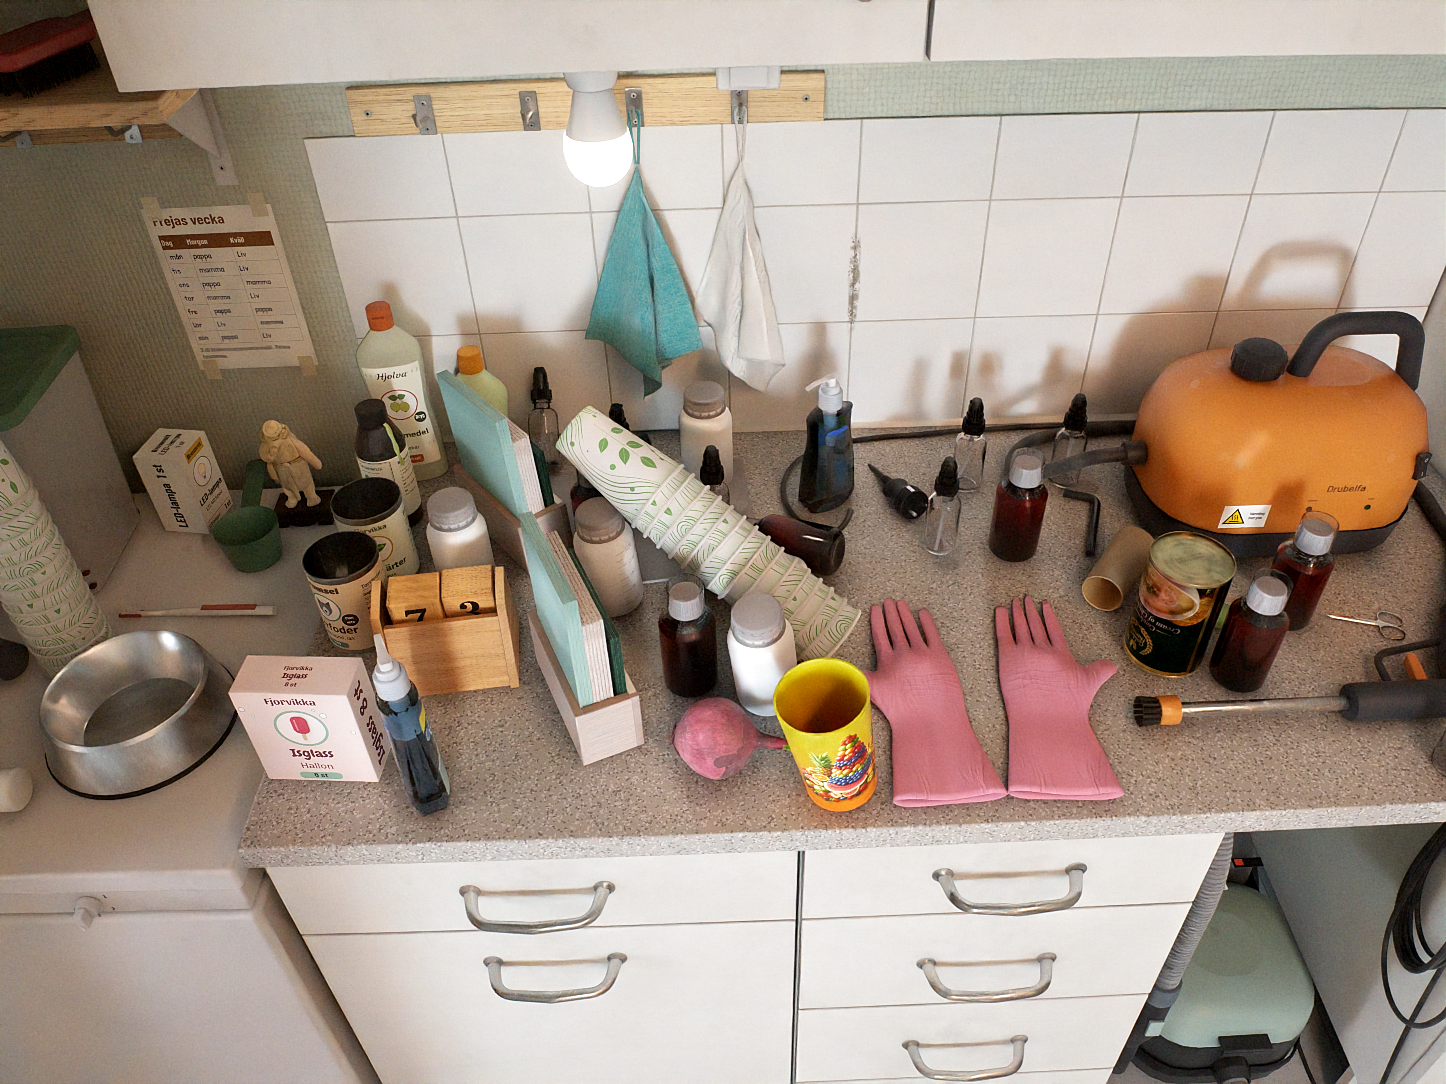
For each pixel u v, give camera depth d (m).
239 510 1.317
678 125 1.164
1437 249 1.279
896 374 1.373
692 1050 1.264
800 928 1.117
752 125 1.166
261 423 1.403
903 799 0.962
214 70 0.785
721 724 0.959
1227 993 1.505
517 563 1.231
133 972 1.102
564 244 1.248
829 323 1.324
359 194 1.202
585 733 0.987
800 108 1.149
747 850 0.969
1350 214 1.248
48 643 1.138
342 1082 1.276
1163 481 1.184
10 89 0.929
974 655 1.109
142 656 1.153
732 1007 1.199
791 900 1.061
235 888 1.007
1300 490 1.131
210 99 1.132
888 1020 1.230
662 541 1.051
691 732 0.963
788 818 0.965
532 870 1.015
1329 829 1.602
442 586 1.059
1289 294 1.314
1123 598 1.128
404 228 1.230
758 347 1.236
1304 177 1.218
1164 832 0.971
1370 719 1.016
